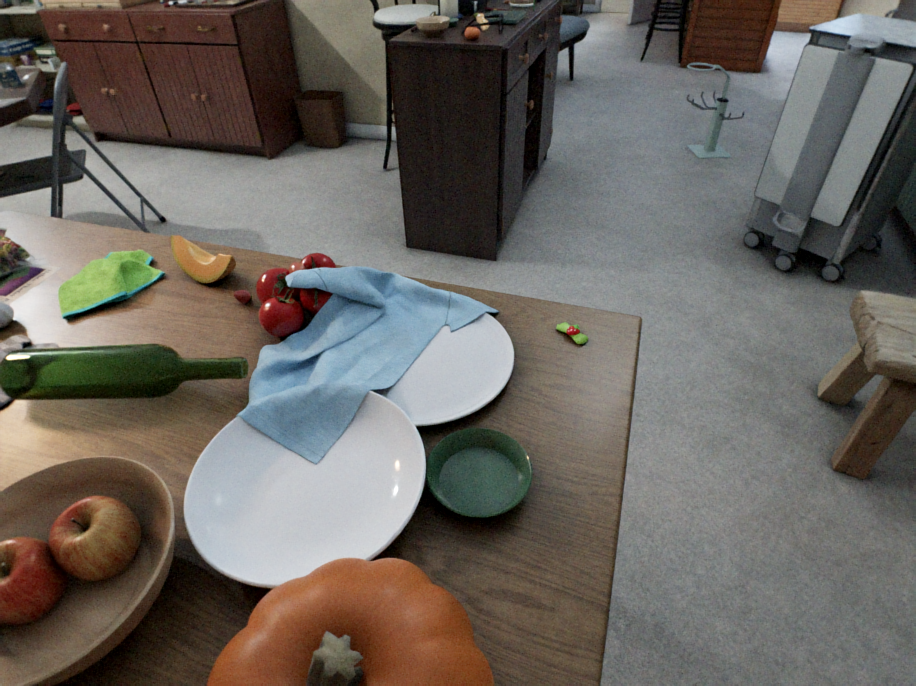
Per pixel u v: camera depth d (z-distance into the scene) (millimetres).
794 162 1985
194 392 739
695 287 2154
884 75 1658
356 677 353
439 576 534
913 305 1383
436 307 845
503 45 1782
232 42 2856
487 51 1811
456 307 840
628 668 1123
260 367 728
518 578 530
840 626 1166
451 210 2252
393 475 610
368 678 354
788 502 1408
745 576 1263
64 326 861
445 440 633
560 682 458
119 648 487
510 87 1937
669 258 2321
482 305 865
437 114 2008
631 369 748
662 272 2241
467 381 723
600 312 847
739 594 1231
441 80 1923
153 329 848
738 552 1309
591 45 5320
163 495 535
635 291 2145
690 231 2491
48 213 2846
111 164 2460
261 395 702
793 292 2111
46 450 667
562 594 516
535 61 2487
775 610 1200
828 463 1496
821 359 1817
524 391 723
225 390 740
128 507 571
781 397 1692
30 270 996
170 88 3169
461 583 527
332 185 2980
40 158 2292
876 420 1362
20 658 470
